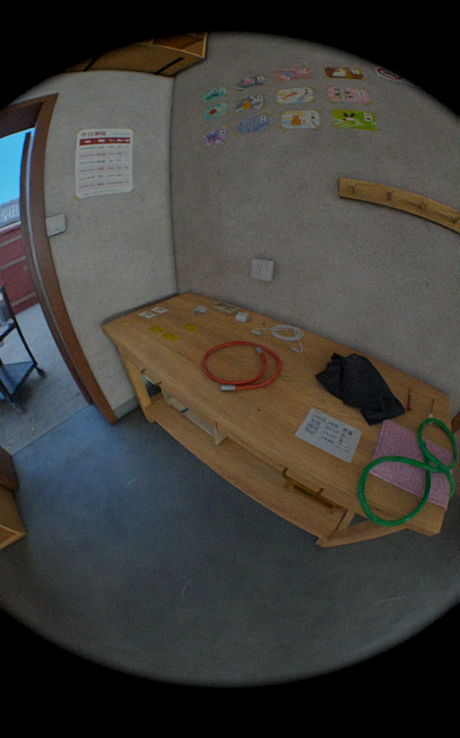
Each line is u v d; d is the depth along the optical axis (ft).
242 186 2.185
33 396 4.755
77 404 4.695
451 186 0.608
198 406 1.795
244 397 1.800
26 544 1.497
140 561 2.023
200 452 3.316
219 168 2.175
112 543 2.196
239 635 0.907
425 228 1.142
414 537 1.766
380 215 1.412
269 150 1.636
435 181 0.720
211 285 3.555
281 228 2.247
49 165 1.216
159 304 3.523
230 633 0.952
